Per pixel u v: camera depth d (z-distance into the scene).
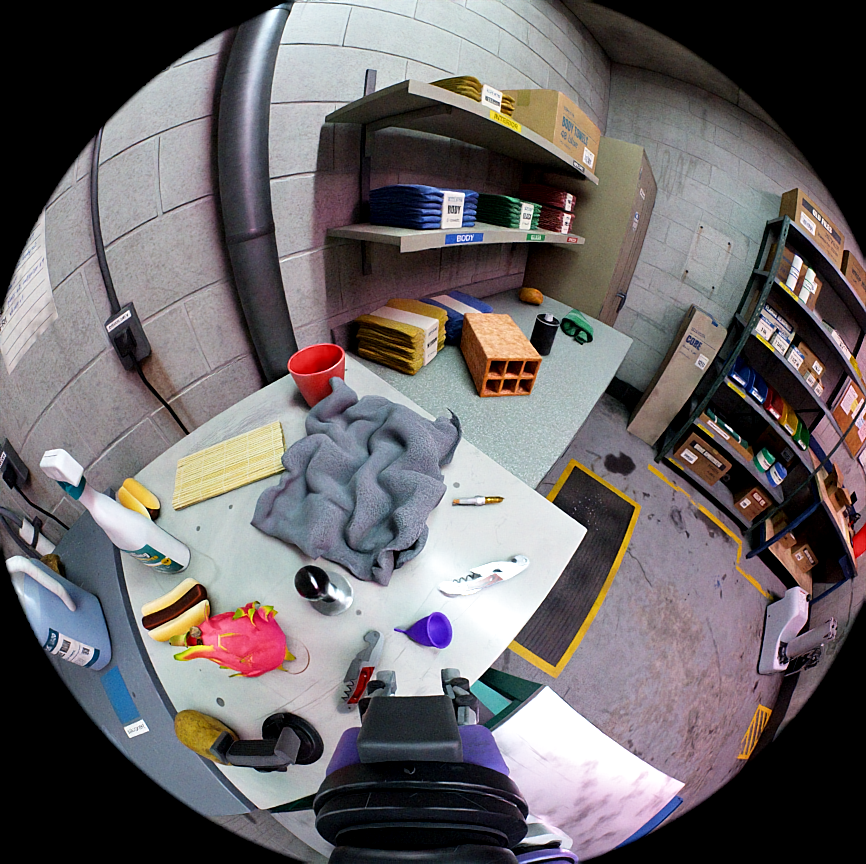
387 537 0.321
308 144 0.342
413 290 0.888
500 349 0.631
